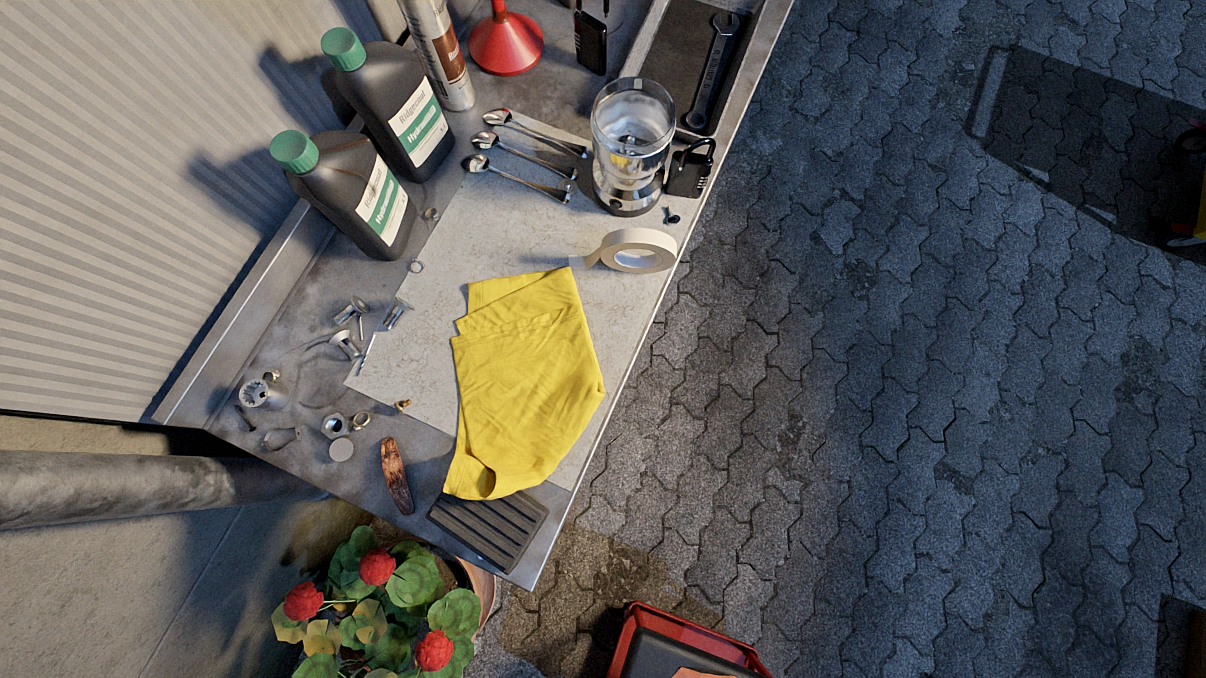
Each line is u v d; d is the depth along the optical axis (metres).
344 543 1.029
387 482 0.627
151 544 0.751
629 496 1.454
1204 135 1.678
